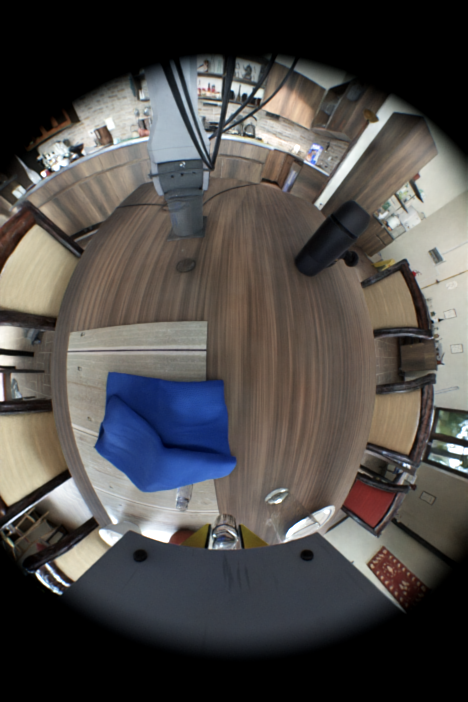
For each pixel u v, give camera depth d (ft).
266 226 0.733
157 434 0.451
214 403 0.545
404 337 5.129
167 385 0.486
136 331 0.525
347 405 0.721
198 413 0.528
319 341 0.700
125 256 0.524
